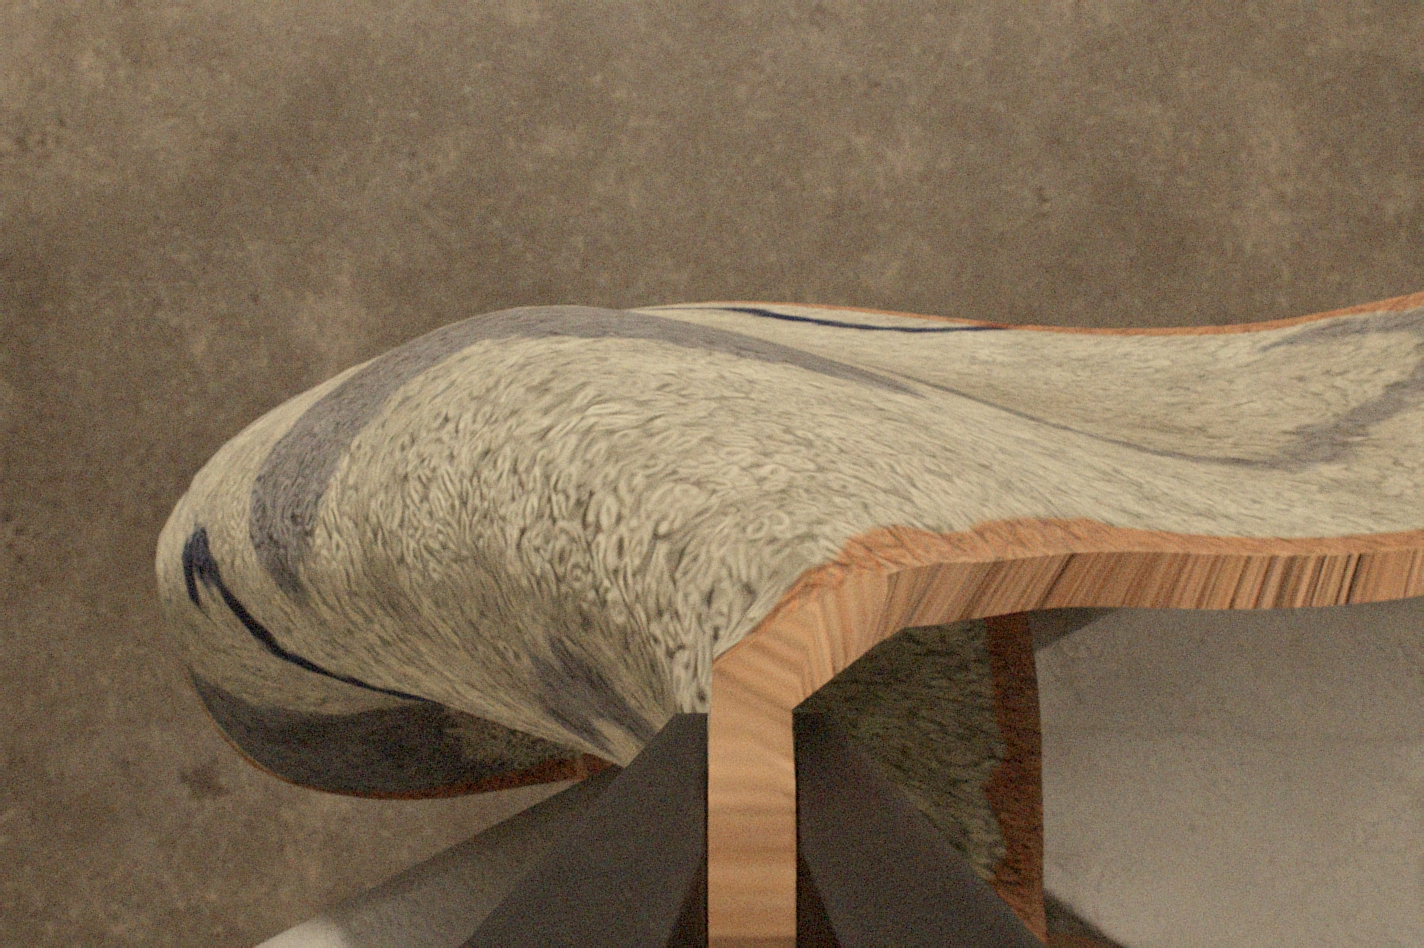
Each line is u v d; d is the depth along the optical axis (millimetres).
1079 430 229
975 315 1016
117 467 1004
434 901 267
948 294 1016
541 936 102
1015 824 213
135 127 1013
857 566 126
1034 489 165
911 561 130
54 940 991
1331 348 280
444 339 223
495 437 168
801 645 118
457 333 224
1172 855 266
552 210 1015
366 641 211
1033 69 1023
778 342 244
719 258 1015
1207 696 267
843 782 116
